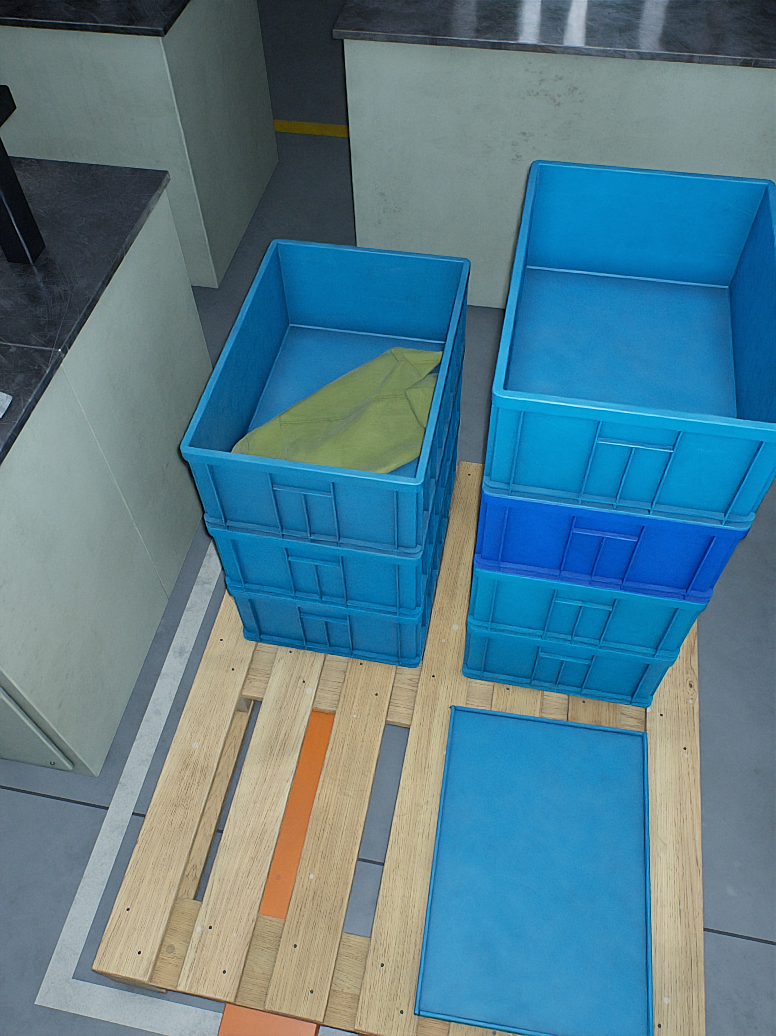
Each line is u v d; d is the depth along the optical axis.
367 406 1.537
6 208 1.344
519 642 1.542
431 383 1.586
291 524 1.394
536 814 1.534
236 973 1.406
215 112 2.373
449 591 1.829
